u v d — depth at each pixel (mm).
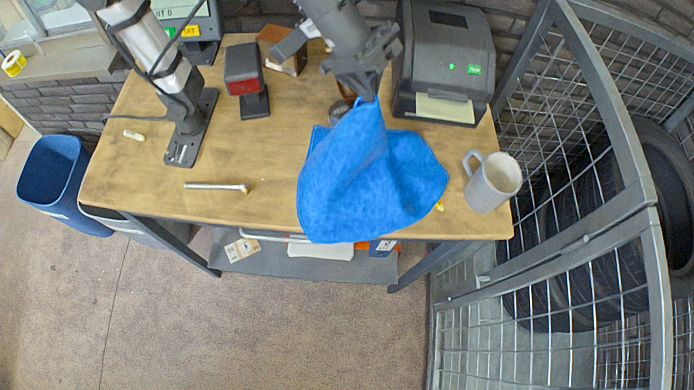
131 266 1579
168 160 655
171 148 669
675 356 477
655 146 654
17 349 1329
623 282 548
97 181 658
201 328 1406
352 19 374
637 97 688
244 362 1316
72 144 1452
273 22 821
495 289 763
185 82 561
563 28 505
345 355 1297
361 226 540
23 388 1208
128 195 635
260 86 564
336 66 415
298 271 1302
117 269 1573
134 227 1220
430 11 589
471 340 1152
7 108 1992
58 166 1567
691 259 439
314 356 1308
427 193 560
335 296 1438
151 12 463
